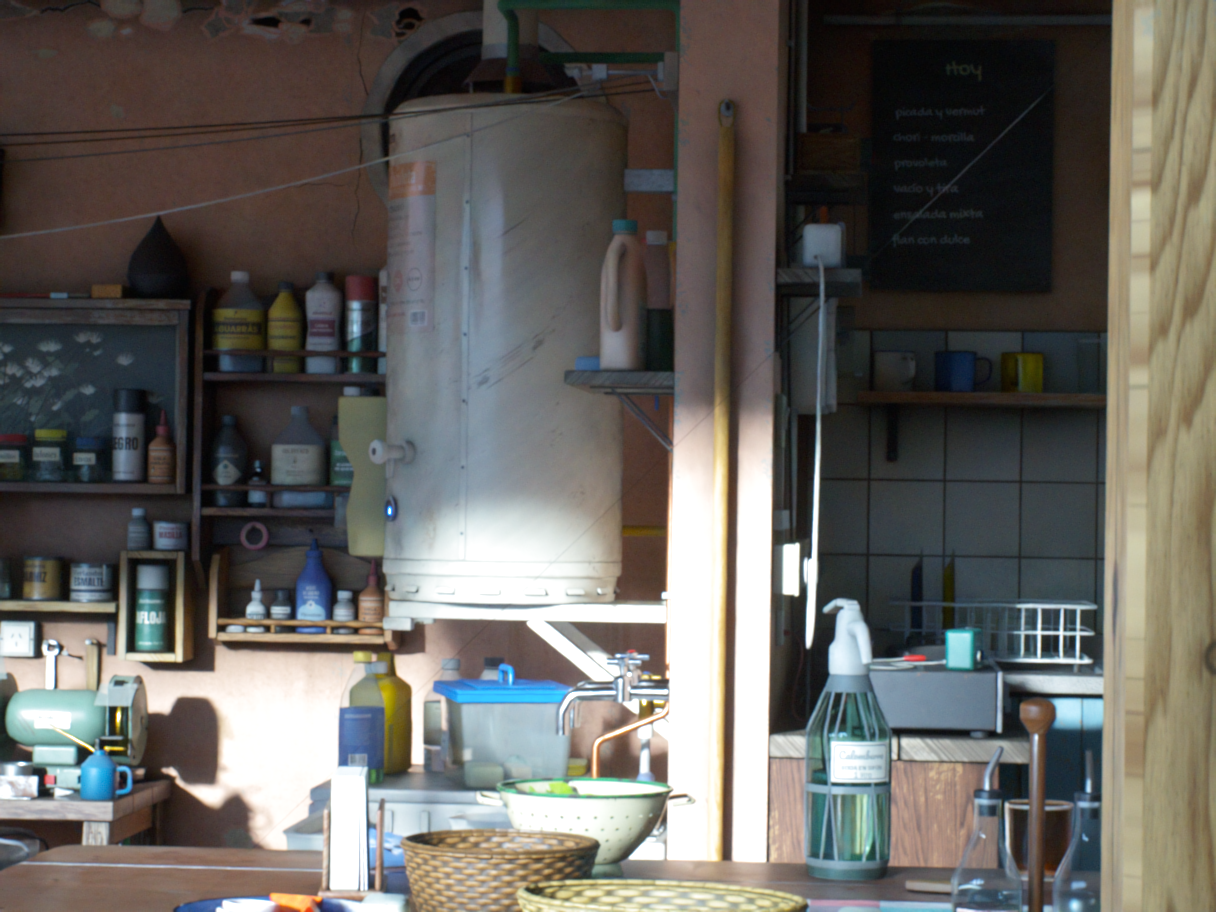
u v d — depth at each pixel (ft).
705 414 14.855
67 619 19.980
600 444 17.173
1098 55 19.425
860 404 19.251
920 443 19.462
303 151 19.885
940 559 19.438
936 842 14.753
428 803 16.642
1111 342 5.016
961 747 14.717
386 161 19.941
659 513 19.636
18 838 11.679
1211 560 4.613
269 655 19.854
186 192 19.951
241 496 19.628
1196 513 4.616
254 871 11.089
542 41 19.736
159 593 19.650
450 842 10.211
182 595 19.563
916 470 19.461
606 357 14.964
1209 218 4.621
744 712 14.815
